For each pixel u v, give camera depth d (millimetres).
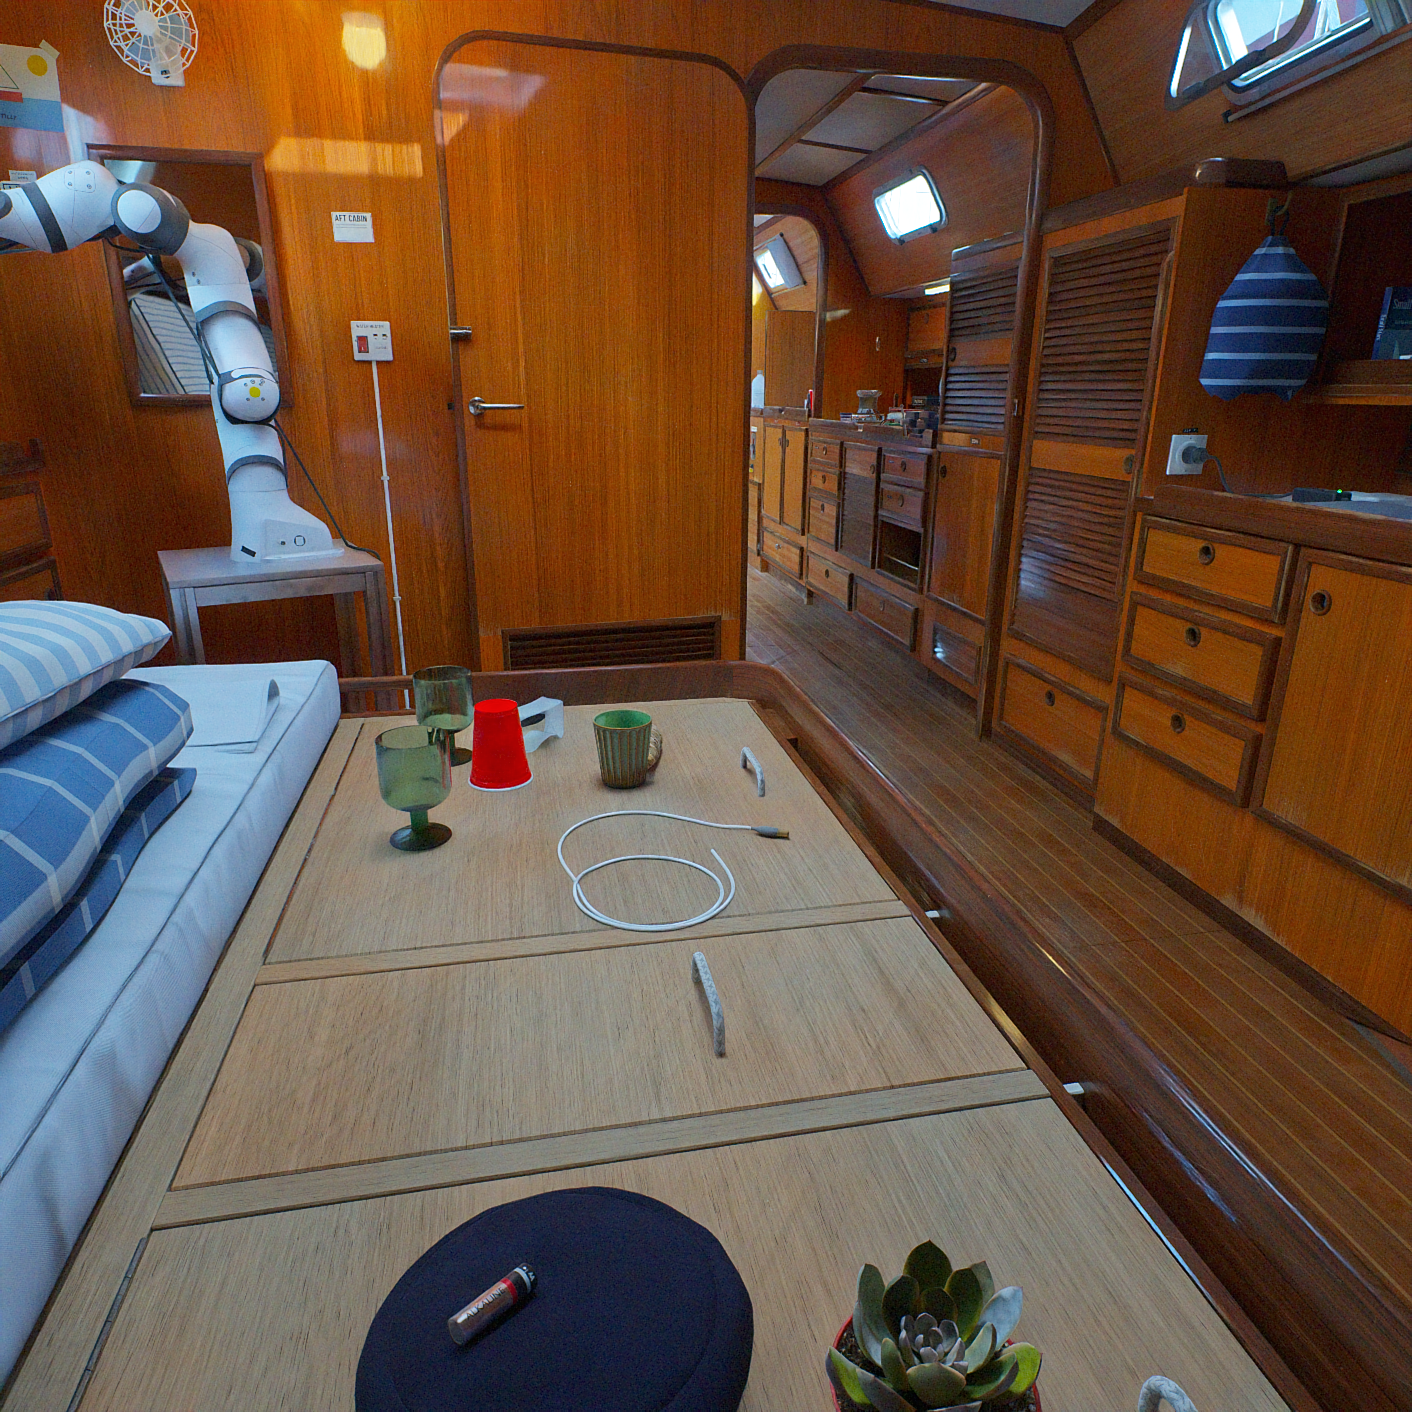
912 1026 873
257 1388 553
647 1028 868
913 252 3718
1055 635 2486
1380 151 1665
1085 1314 601
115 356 2139
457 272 2126
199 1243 646
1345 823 1578
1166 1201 710
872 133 3318
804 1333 587
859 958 977
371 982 932
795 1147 732
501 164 2089
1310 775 1643
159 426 2199
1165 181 1981
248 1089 789
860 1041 852
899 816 1181
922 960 974
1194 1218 680
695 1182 699
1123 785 2182
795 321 5145
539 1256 543
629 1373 454
